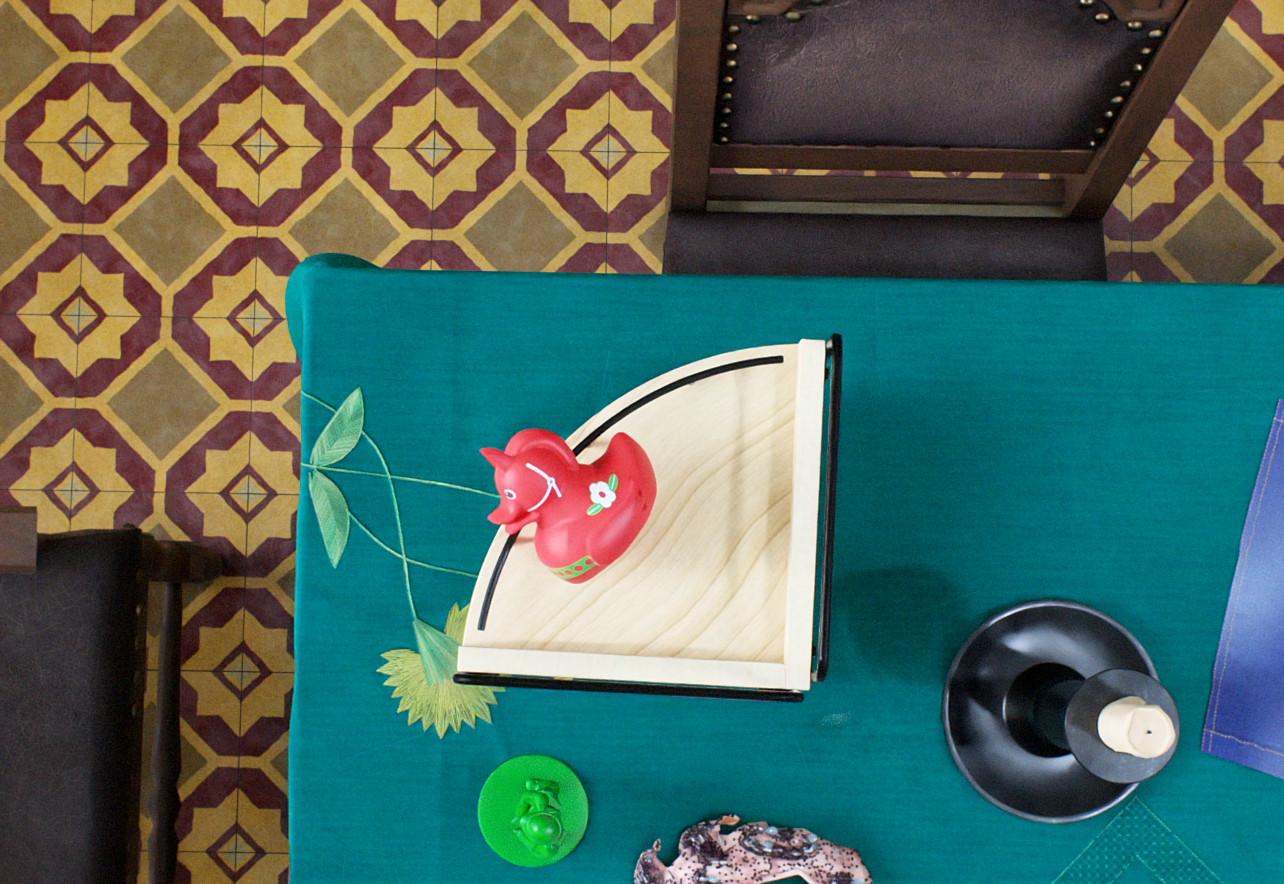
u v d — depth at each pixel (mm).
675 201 1849
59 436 2300
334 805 1522
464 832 1521
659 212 2320
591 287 1556
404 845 1520
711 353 1552
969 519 1540
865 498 1542
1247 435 1545
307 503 1541
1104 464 1544
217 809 2262
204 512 2291
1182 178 2322
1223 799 1521
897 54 1514
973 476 1543
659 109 2331
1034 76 1553
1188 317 1552
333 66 2336
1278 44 2335
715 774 1524
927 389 1549
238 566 2286
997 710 1526
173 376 2305
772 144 1744
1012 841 1519
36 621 1808
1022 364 1550
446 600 1536
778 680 1173
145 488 2294
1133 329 1552
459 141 2329
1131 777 1292
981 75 1555
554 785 1489
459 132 2330
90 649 1813
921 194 1880
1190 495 1541
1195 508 1541
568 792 1520
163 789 2078
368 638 1533
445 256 2317
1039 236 1847
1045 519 1540
